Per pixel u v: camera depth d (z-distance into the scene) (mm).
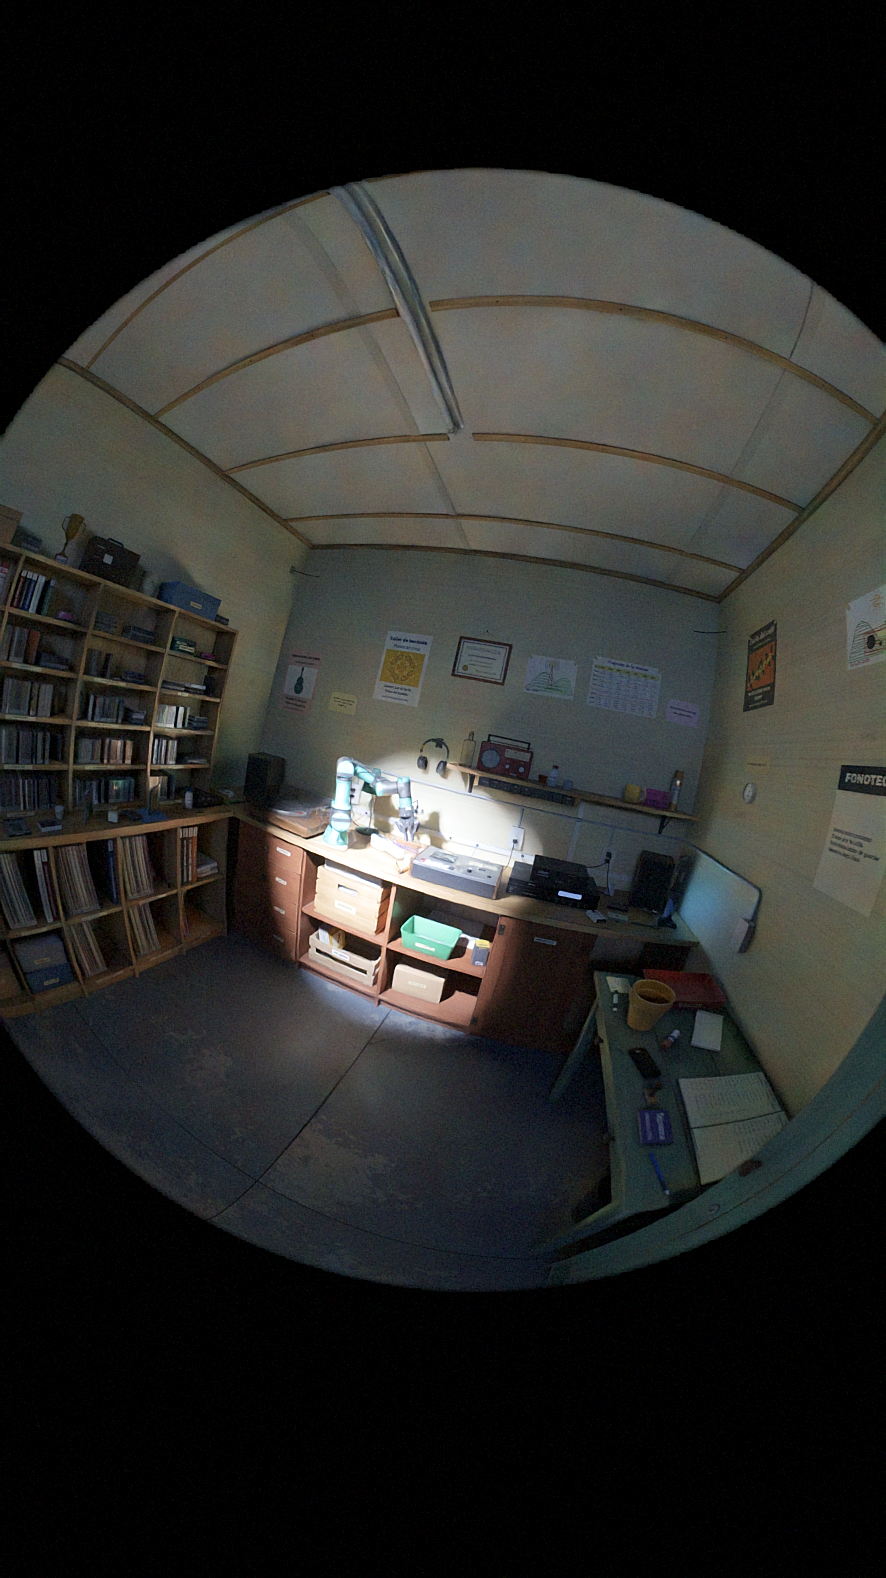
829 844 714
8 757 557
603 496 1357
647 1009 800
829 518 763
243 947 1679
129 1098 356
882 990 299
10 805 556
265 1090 808
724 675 1743
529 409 962
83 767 956
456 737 2137
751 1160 133
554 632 2068
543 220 202
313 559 2406
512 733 2081
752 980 836
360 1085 1021
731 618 1705
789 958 707
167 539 1270
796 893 800
